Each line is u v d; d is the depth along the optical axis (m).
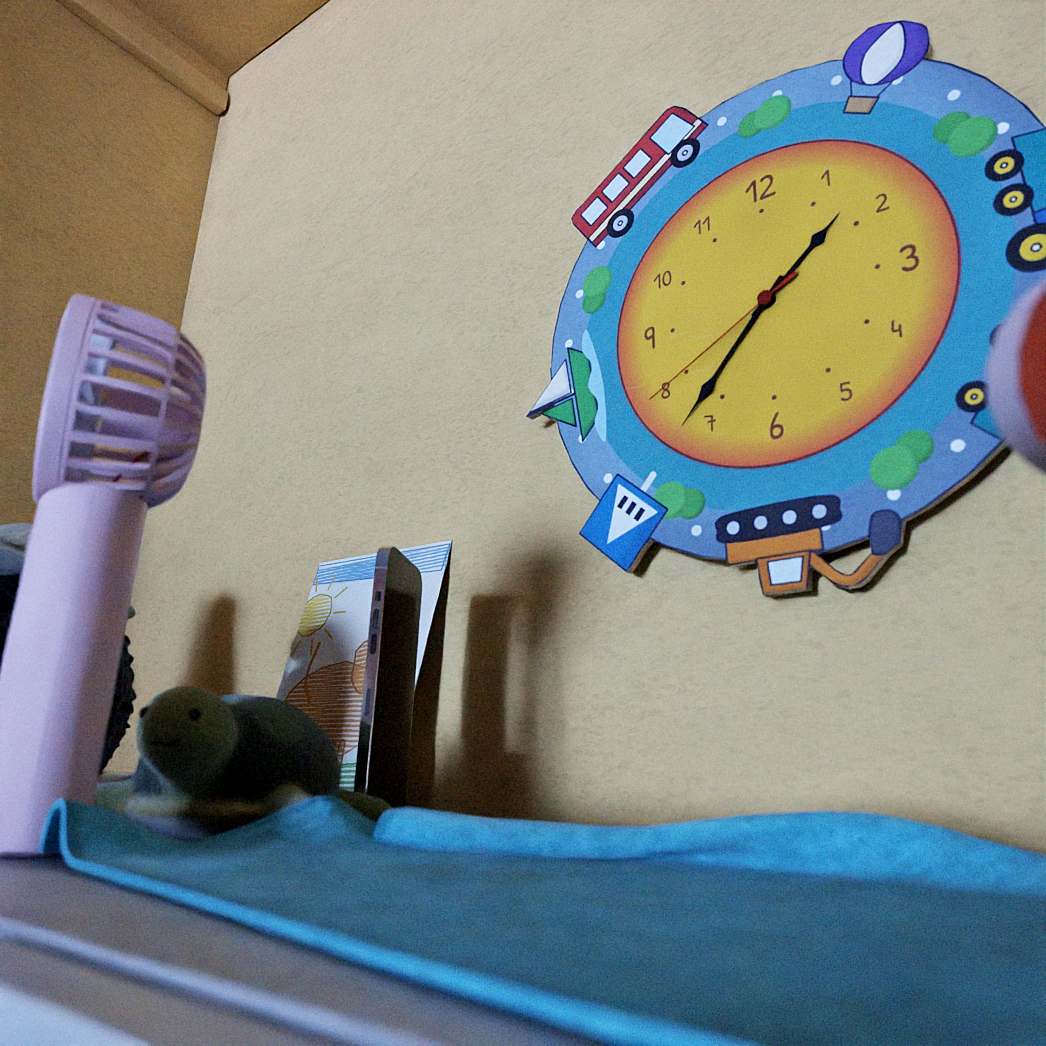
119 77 0.994
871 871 0.285
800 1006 0.105
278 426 0.824
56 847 0.265
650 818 0.484
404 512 0.680
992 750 0.391
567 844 0.311
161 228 1.009
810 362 0.474
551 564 0.576
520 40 0.757
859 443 0.446
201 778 0.345
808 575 0.446
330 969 0.129
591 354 0.574
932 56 0.505
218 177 1.059
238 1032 0.102
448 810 0.573
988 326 0.421
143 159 1.003
